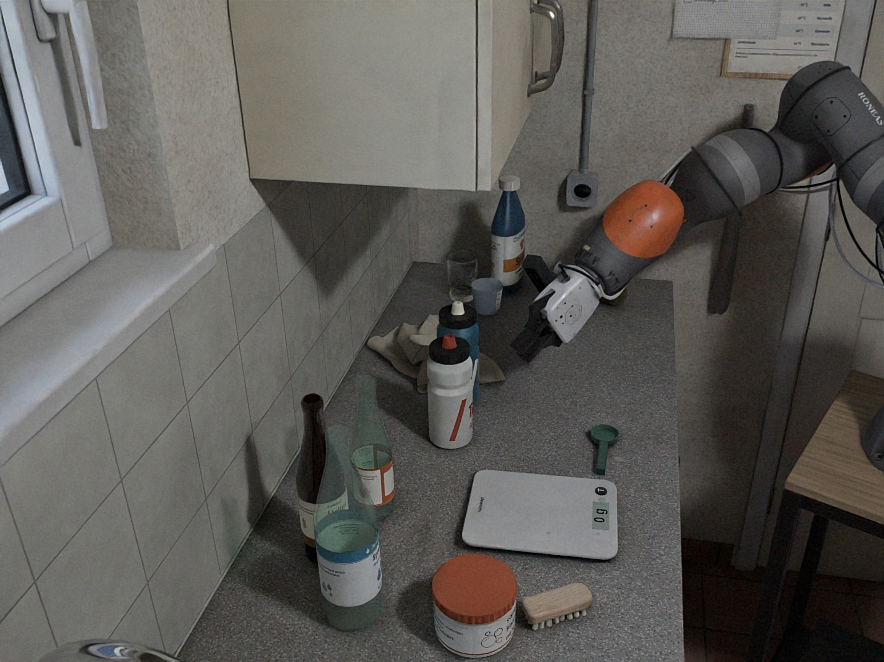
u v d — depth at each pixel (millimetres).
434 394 1385
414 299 1916
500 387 1594
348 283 1620
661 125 1893
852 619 2249
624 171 1960
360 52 1046
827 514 1410
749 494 2294
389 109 1072
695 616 2269
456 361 1351
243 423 1209
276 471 1347
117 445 901
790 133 1543
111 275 942
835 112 1440
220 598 1149
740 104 1836
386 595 1149
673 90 1852
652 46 1819
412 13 1010
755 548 2371
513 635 1086
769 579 1531
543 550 1194
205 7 1003
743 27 1755
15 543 755
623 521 1269
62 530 820
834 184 1601
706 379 2167
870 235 1910
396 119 1076
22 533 763
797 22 1730
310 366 1457
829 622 1927
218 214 1083
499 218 1851
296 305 1368
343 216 1557
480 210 2081
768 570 1525
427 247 2159
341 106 1084
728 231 1949
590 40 1823
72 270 939
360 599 1066
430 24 1012
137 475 945
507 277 1902
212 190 1061
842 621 2244
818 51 1747
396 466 1392
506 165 2013
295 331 1374
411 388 1596
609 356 1685
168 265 963
